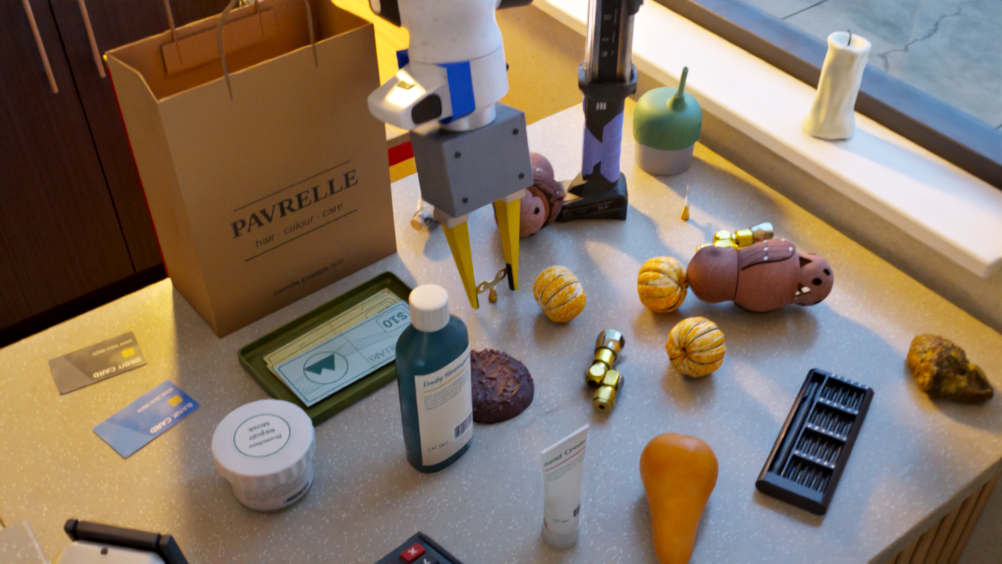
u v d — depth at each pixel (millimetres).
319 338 1087
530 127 1381
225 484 959
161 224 1089
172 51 1007
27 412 1023
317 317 1112
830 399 1012
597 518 930
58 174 2157
